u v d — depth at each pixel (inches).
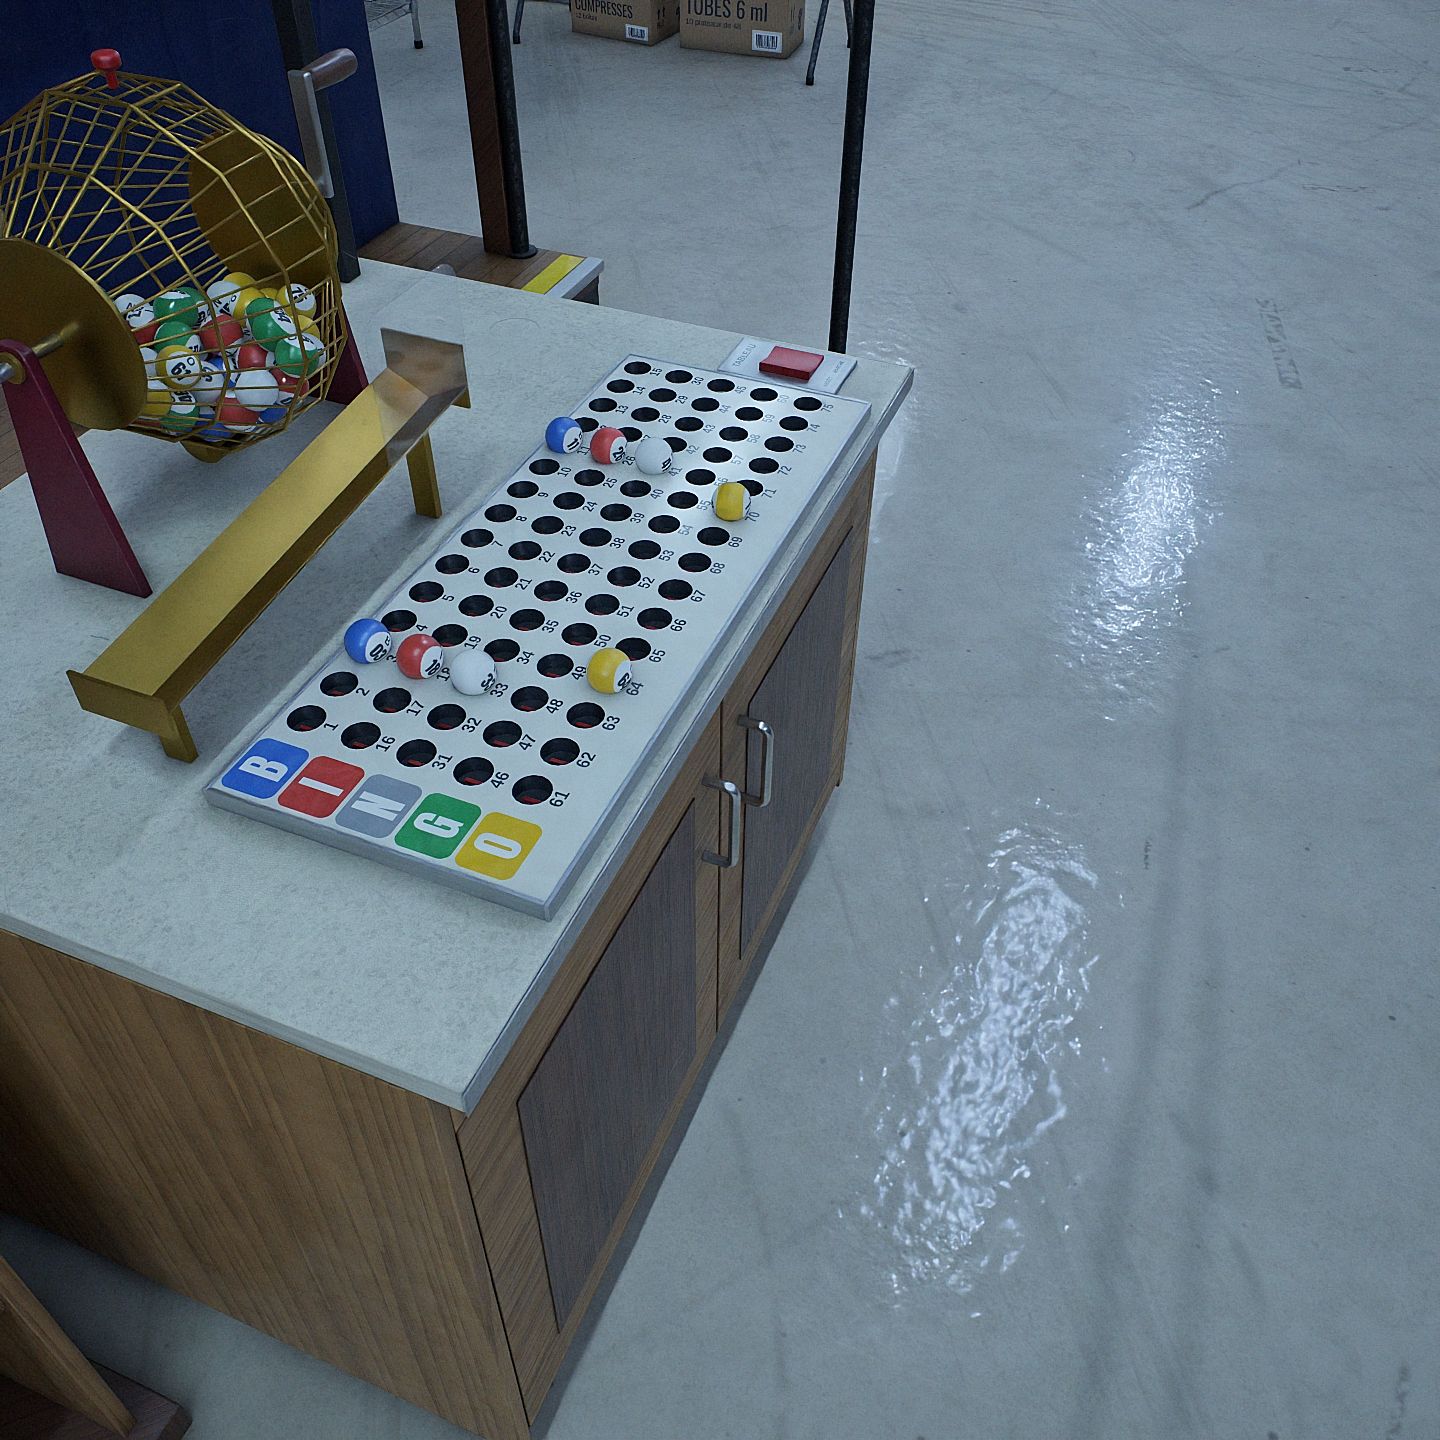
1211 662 90.35
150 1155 43.88
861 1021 68.58
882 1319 57.30
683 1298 57.90
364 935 34.59
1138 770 82.50
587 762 38.56
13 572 46.23
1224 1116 64.71
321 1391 54.96
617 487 49.46
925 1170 62.45
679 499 49.54
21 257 39.52
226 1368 55.62
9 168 70.45
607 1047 45.53
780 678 54.99
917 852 77.29
